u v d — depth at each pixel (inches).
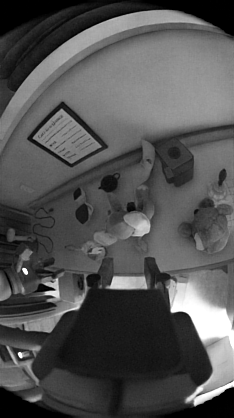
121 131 18.33
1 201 36.24
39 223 38.61
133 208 16.85
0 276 6.74
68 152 21.34
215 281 35.25
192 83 9.00
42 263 12.62
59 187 32.01
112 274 5.65
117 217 14.84
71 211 30.94
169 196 19.79
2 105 4.05
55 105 12.37
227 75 5.22
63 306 55.91
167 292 3.54
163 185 20.77
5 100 4.13
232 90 7.12
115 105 13.78
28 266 10.07
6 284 6.75
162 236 18.78
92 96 12.15
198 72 7.04
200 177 17.68
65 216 31.72
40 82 2.61
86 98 12.32
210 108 11.94
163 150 16.43
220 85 7.45
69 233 29.33
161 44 4.63
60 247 29.89
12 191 31.40
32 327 30.80
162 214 19.68
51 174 27.29
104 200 26.39
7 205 40.10
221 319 27.18
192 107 12.76
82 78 9.42
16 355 16.61
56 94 10.80
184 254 16.35
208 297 34.48
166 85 10.29
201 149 18.38
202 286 37.46
